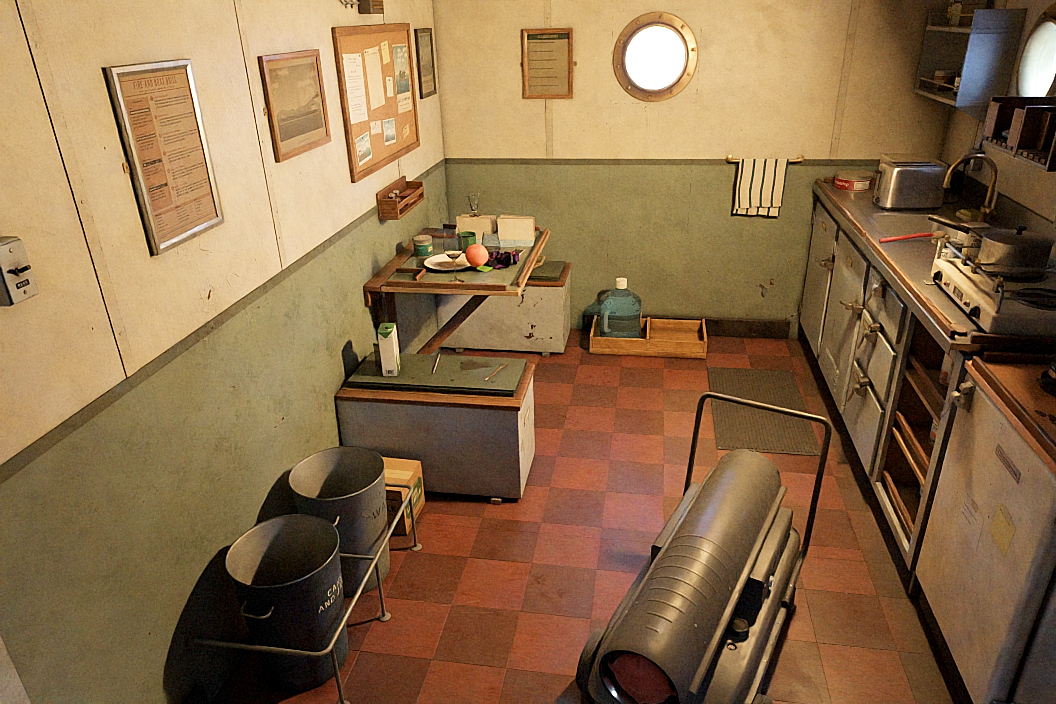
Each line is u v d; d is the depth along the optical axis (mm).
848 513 2764
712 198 3963
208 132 1944
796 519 2740
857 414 2923
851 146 3736
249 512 2238
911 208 3246
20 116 1369
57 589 1509
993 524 1796
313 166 2549
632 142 3908
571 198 4092
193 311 1916
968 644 1901
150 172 1715
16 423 1392
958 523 1994
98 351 1591
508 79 3876
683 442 3245
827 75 3616
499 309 4029
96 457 1600
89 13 1521
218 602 2095
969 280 2209
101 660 1644
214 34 1950
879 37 3509
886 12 3461
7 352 1365
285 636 1990
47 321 1452
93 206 1557
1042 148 2301
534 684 2102
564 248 4223
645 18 3634
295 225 2440
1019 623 1679
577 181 4045
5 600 1386
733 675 1800
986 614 1812
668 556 1890
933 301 2277
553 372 3907
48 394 1463
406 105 3419
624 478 3010
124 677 1721
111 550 1659
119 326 1646
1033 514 1617
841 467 3038
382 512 2400
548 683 2104
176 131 1800
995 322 1981
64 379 1502
